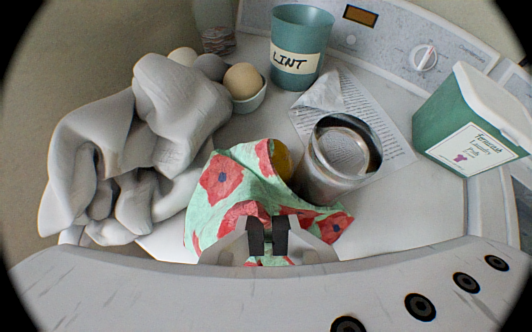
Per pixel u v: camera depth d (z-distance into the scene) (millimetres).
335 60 378
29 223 233
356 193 242
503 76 227
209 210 172
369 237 216
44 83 196
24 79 162
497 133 151
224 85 262
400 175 255
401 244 210
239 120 291
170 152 191
